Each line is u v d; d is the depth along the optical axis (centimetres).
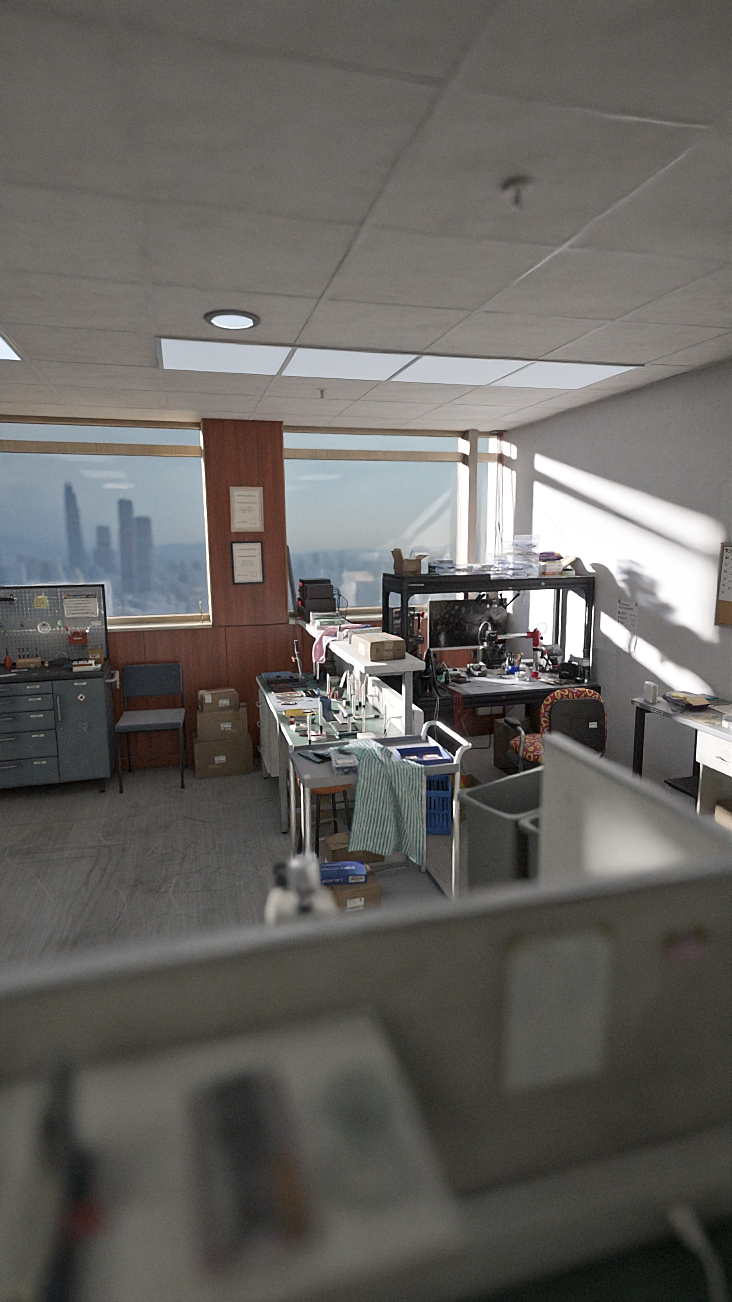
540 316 267.3
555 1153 96.3
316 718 373.1
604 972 93.2
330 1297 55.3
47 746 452.4
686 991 98.1
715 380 350.4
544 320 273.3
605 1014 94.9
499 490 571.1
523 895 89.4
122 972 75.7
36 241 197.7
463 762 524.7
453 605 485.6
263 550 520.4
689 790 343.3
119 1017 76.7
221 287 233.3
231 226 187.7
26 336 291.1
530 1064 92.2
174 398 422.6
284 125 142.3
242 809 440.0
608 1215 93.2
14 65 125.4
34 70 126.5
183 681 520.0
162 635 510.6
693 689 375.5
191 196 171.3
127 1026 77.1
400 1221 59.3
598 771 137.9
